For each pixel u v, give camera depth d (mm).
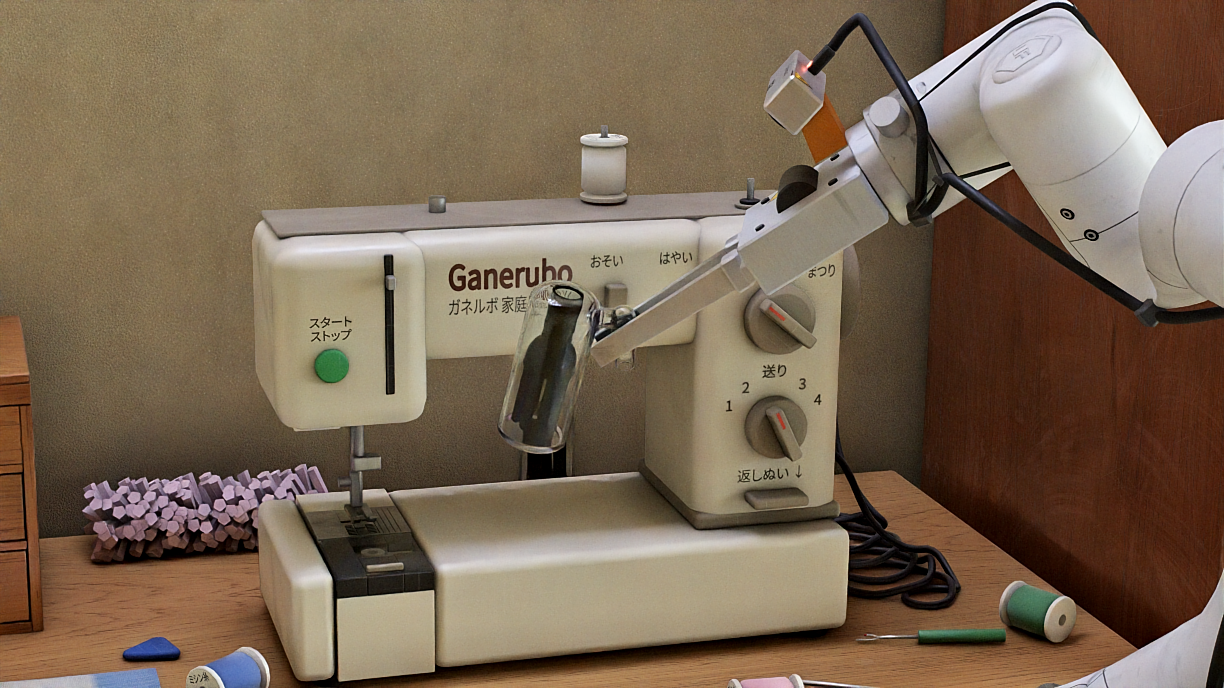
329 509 1540
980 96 1195
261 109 1695
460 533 1495
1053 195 1186
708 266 1330
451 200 1757
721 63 1794
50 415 1706
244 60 1682
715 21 1784
